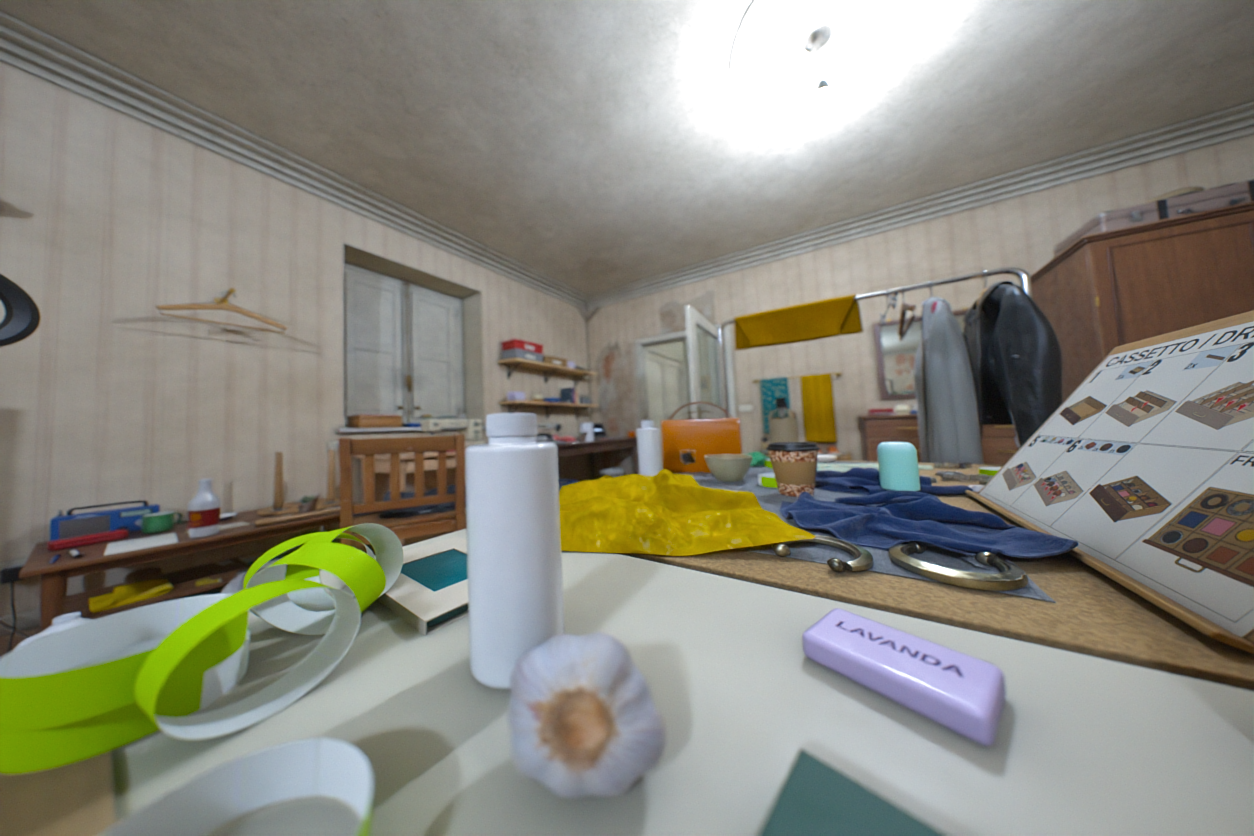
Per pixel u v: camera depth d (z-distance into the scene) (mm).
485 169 2048
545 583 176
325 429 2046
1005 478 494
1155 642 189
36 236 1342
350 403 2382
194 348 1652
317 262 2074
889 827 95
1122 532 280
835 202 2451
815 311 1358
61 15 1251
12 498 1266
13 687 127
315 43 1363
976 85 1612
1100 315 1688
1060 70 1553
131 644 179
